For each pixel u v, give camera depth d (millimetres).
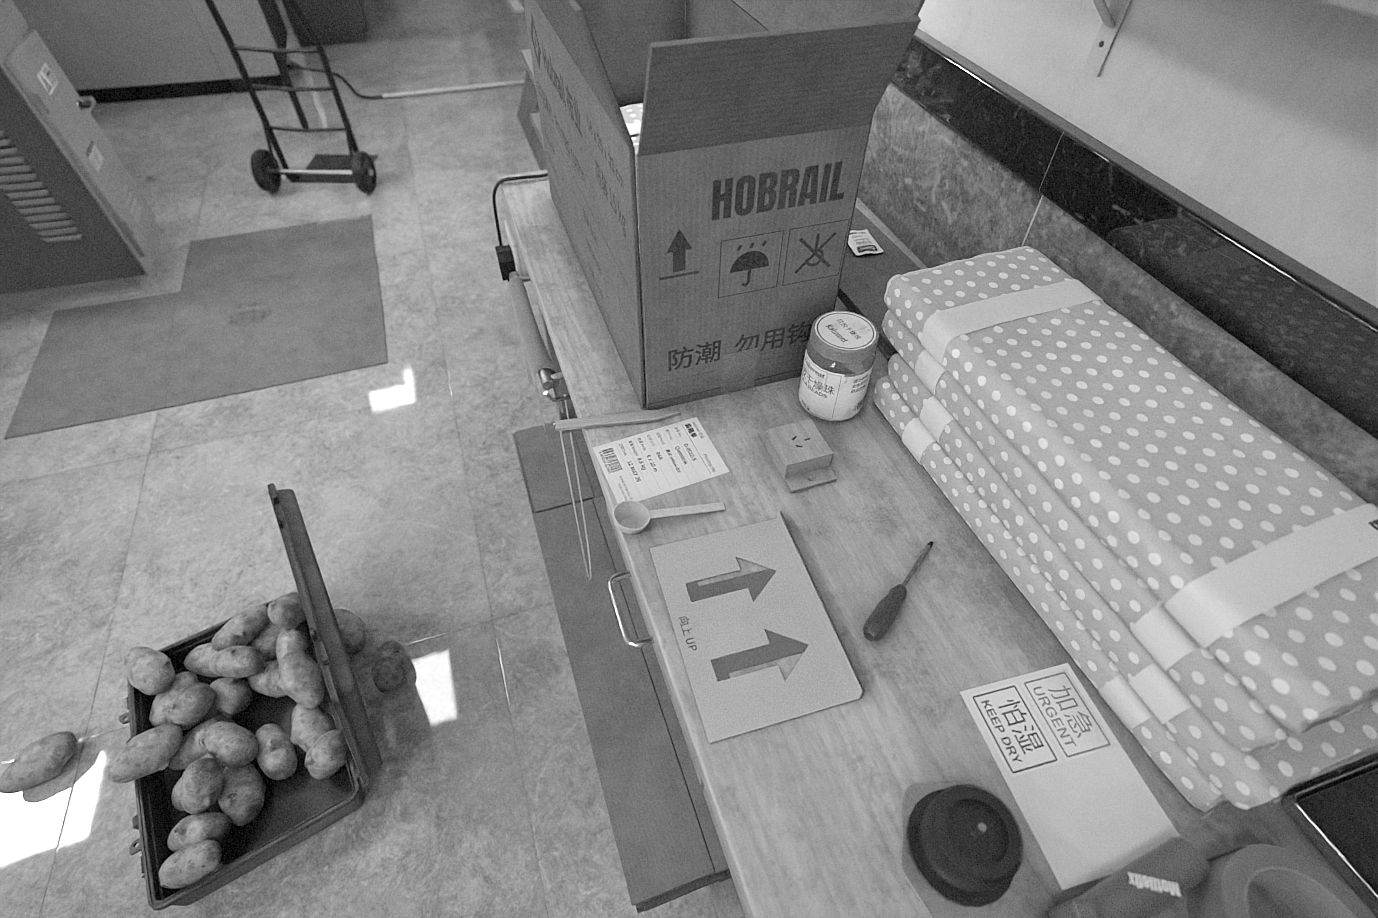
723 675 682
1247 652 511
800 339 918
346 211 2748
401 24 4161
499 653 1541
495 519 1780
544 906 1229
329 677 1069
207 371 2113
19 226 2080
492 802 1339
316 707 1385
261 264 2489
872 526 805
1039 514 676
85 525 1740
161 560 1678
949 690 677
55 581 1636
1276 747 555
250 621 1449
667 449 875
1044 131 875
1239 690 533
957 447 783
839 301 1088
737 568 761
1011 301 773
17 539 1710
